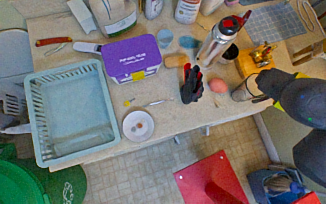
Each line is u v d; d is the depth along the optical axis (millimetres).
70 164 636
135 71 607
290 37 823
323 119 277
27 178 800
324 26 910
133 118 679
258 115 1597
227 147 1599
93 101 690
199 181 1505
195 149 1576
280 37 819
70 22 764
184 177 1504
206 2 745
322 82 284
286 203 1367
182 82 737
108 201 1434
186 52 770
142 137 659
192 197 1473
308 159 328
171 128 690
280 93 401
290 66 790
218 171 1535
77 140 653
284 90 359
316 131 338
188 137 1596
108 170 1486
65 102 682
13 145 972
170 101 715
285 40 820
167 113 703
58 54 727
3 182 766
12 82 1107
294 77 404
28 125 988
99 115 680
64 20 764
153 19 796
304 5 874
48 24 755
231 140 1616
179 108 711
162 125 691
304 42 824
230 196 1141
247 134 1640
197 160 1555
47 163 540
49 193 867
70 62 723
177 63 716
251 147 1615
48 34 744
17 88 1188
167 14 807
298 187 1155
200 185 1499
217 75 755
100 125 671
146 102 707
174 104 713
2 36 785
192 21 785
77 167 1382
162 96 717
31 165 919
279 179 1298
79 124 667
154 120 693
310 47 720
